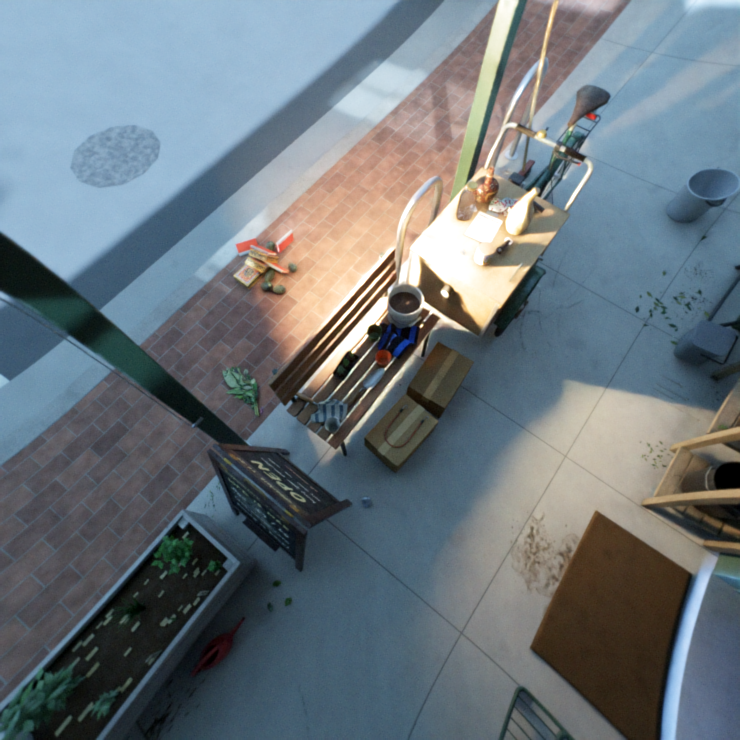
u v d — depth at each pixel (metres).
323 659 2.360
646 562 2.536
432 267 2.485
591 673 2.344
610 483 2.713
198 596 2.126
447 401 2.687
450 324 3.141
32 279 0.939
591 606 2.448
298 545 1.969
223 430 2.134
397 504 2.664
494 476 2.729
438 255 2.460
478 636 2.401
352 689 2.312
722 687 2.378
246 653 2.372
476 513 2.644
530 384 2.964
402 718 2.273
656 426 2.853
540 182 2.954
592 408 2.899
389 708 2.286
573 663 2.355
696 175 3.378
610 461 2.765
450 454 2.781
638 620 2.433
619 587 2.486
